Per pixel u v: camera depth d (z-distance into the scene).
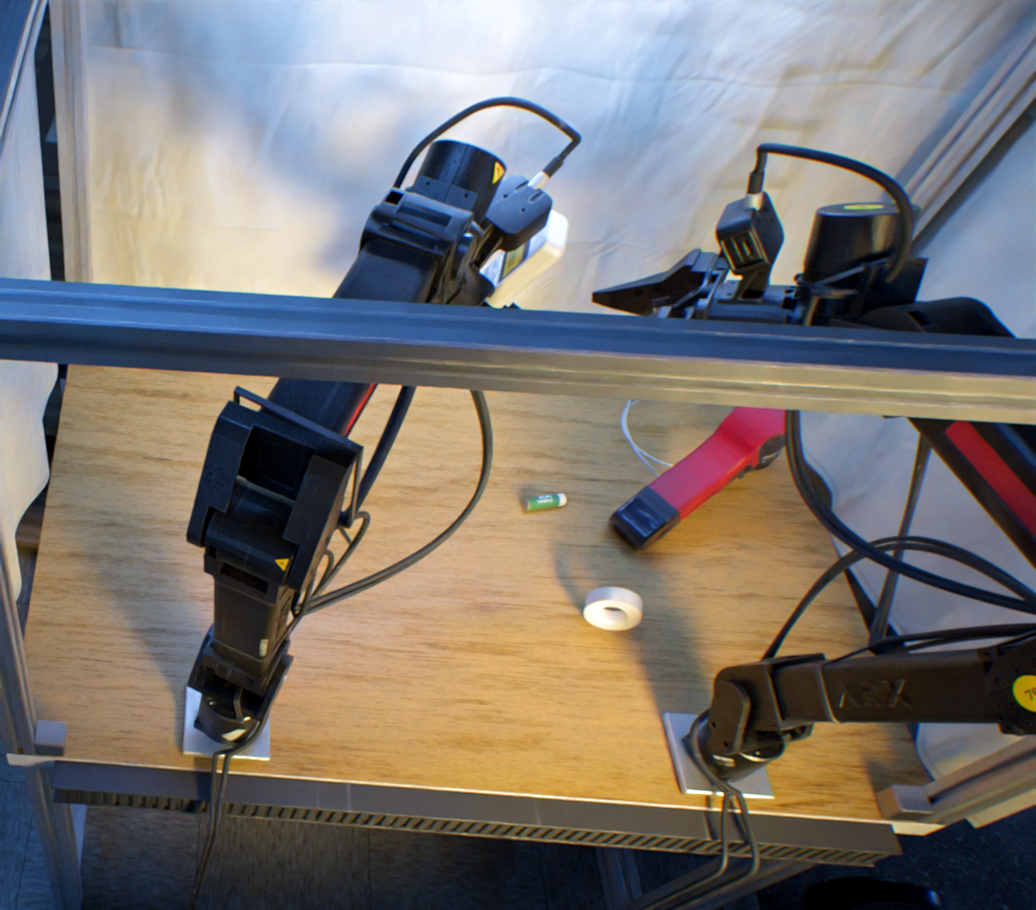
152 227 1.111
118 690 0.968
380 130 0.988
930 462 0.953
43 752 0.922
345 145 1.007
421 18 0.892
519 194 0.758
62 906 1.508
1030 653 0.581
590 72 0.921
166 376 1.219
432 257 0.632
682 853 1.662
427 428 1.173
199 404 1.192
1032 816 1.705
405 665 0.988
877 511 1.019
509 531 1.086
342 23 0.899
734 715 0.840
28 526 1.914
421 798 0.910
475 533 1.084
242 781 0.918
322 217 1.084
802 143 0.971
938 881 1.639
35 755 0.928
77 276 1.129
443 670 0.985
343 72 0.940
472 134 0.975
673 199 1.021
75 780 0.917
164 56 0.943
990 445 0.599
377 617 1.020
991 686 0.608
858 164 0.611
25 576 1.976
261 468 0.590
